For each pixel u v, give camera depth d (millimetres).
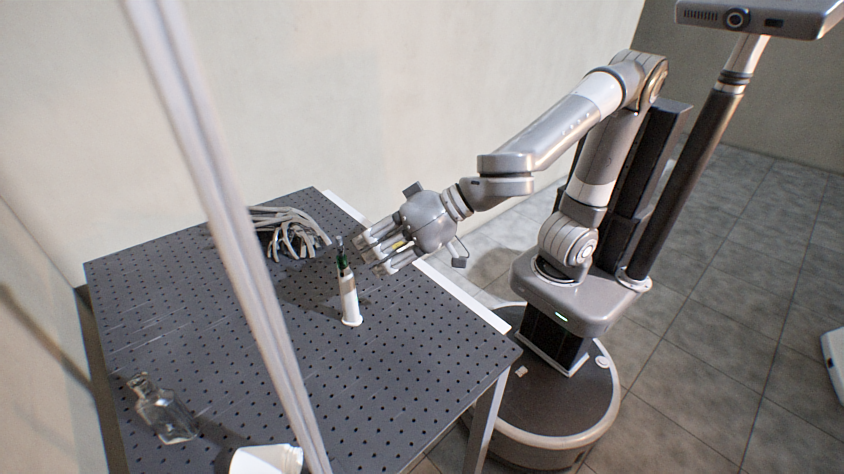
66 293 911
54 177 873
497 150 544
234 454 496
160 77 165
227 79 1032
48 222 902
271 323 283
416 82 1516
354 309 712
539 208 2670
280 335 289
